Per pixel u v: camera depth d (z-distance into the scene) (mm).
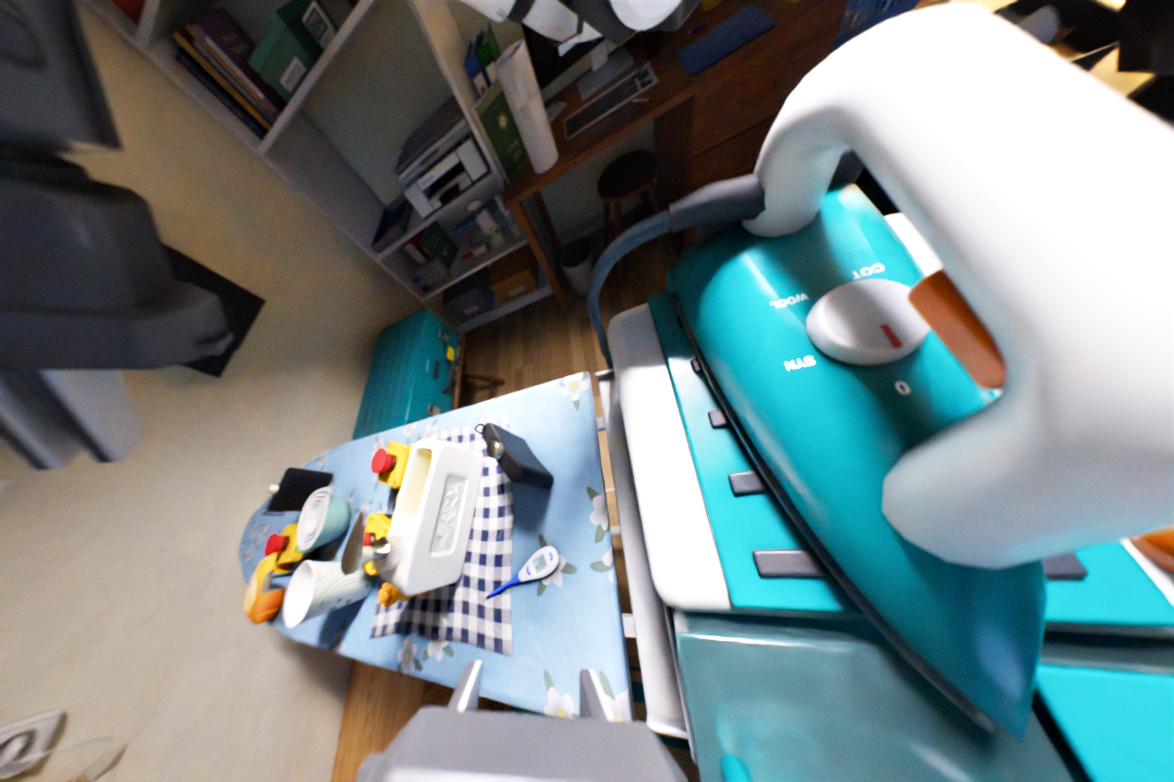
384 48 1054
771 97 803
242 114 943
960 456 74
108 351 103
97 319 98
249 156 994
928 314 81
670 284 222
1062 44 608
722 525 161
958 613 88
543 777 73
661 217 158
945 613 91
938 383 98
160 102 797
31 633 490
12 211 80
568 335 1578
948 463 77
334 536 508
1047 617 102
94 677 537
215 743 658
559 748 81
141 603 606
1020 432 60
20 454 111
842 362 113
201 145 870
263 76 847
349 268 1305
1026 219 55
